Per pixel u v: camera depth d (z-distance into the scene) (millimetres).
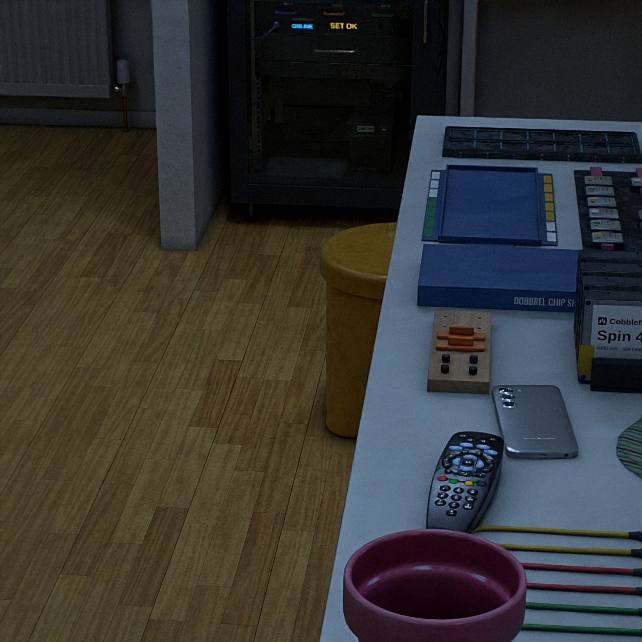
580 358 1860
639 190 2504
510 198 2466
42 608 2976
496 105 5637
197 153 4630
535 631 1415
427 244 2210
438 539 1326
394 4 4670
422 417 1795
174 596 3013
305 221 4898
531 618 1433
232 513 3294
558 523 1584
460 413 1804
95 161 5440
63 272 4512
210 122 4825
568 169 2610
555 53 5544
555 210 2428
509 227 2347
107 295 4358
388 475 1673
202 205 4749
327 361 3635
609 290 1871
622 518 1593
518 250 2190
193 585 3047
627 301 1827
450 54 5584
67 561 3124
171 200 4617
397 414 1802
